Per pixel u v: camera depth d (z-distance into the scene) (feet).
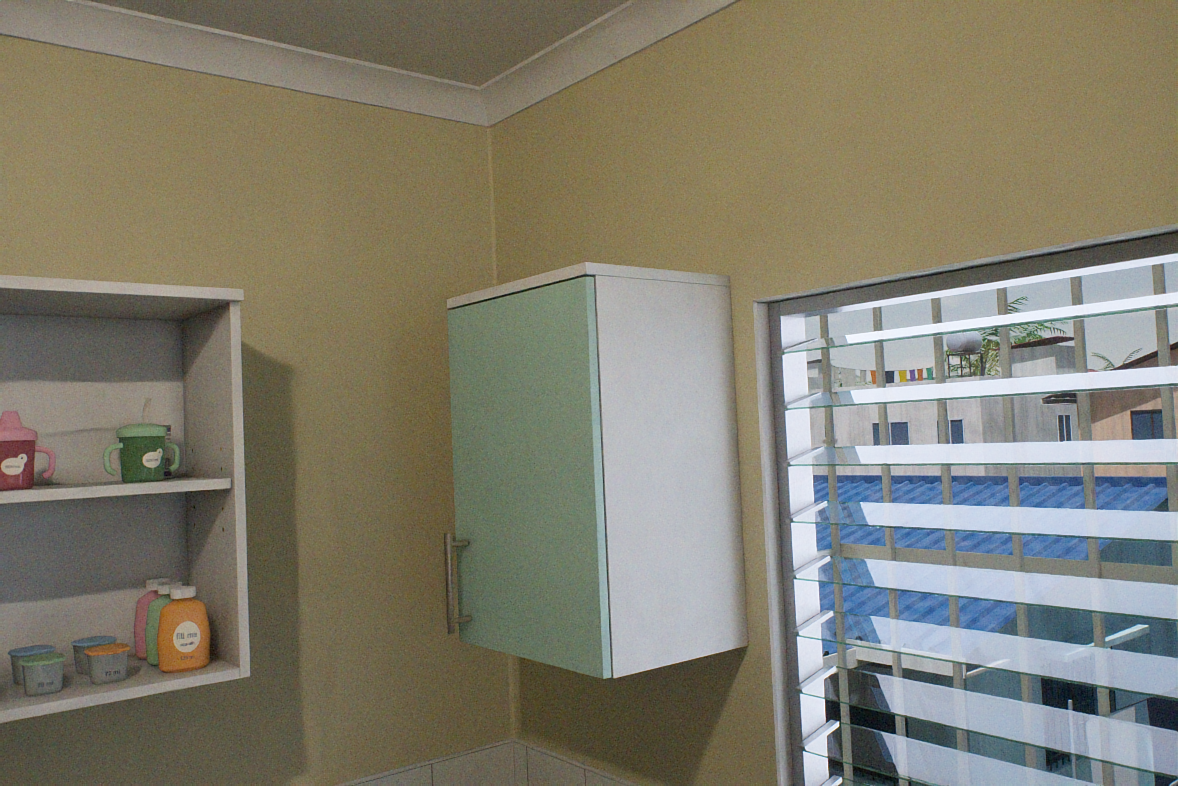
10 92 5.224
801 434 5.173
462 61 6.379
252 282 5.971
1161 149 3.582
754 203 5.128
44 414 5.211
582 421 4.678
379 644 6.342
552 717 6.563
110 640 4.998
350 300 6.363
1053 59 3.891
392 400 6.506
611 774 6.078
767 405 5.143
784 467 5.109
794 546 5.084
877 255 4.539
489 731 6.812
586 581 4.662
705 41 5.401
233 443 4.991
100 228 5.459
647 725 5.815
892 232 4.475
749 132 5.152
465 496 5.521
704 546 5.022
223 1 5.381
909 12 4.399
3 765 5.018
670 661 4.829
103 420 5.387
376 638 6.332
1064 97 3.858
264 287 6.016
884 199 4.508
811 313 5.054
